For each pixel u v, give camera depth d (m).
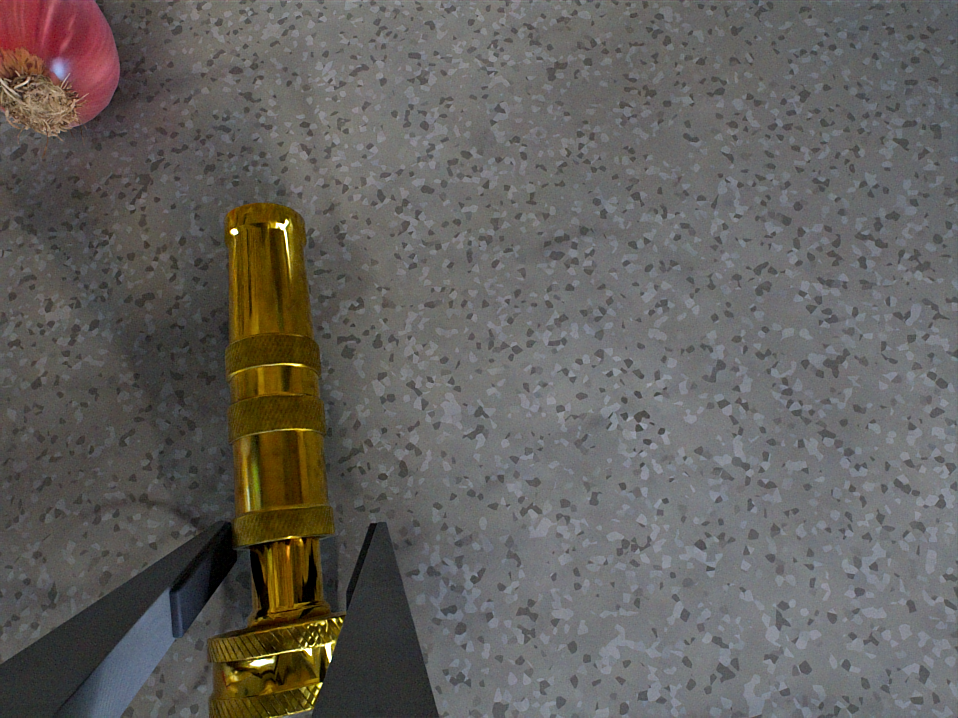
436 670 0.165
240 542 0.149
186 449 0.183
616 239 0.188
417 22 0.210
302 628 0.137
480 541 0.172
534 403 0.179
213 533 0.154
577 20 0.206
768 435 0.173
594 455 0.175
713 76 0.198
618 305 0.184
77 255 0.199
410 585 0.170
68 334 0.193
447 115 0.202
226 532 0.156
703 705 0.159
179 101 0.209
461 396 0.181
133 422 0.185
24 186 0.206
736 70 0.198
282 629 0.136
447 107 0.202
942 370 0.174
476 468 0.176
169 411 0.186
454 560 0.171
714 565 0.166
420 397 0.182
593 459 0.175
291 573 0.149
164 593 0.129
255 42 0.212
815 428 0.173
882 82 0.194
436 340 0.185
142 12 0.218
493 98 0.202
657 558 0.168
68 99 0.179
